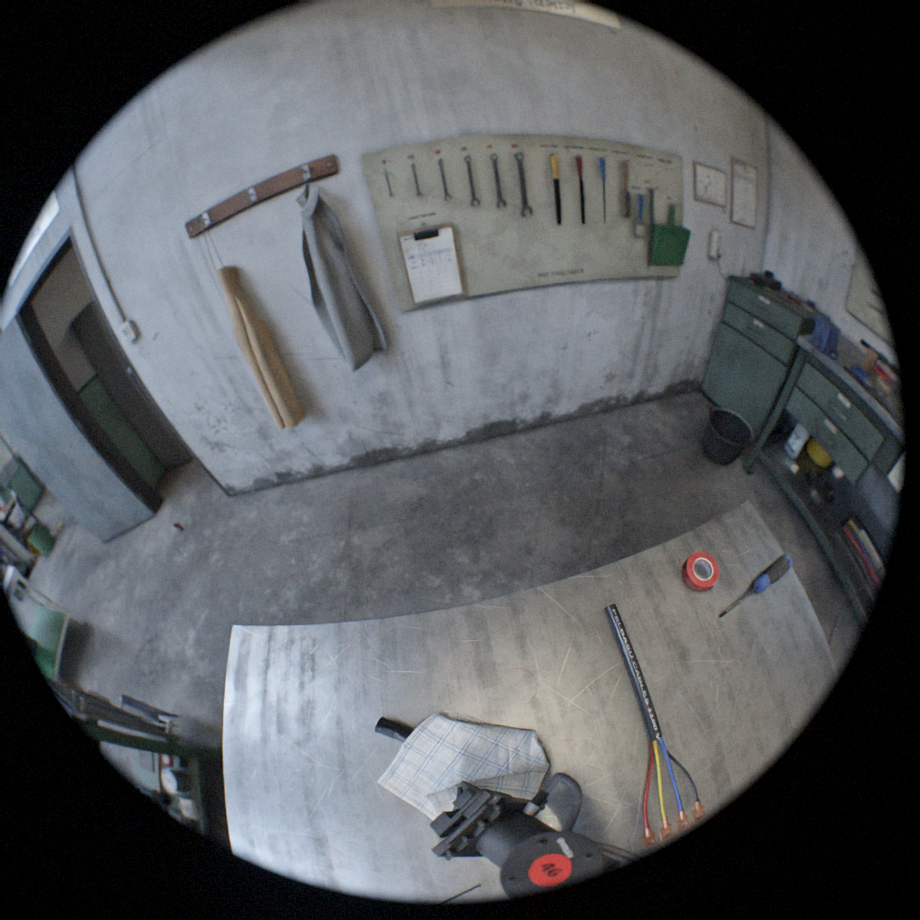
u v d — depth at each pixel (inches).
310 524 66.02
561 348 61.63
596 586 16.54
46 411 40.07
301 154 31.51
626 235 44.55
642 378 69.72
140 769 15.32
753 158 27.31
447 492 66.41
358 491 71.11
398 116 29.96
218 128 23.82
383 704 13.53
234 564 60.14
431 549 56.90
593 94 26.66
